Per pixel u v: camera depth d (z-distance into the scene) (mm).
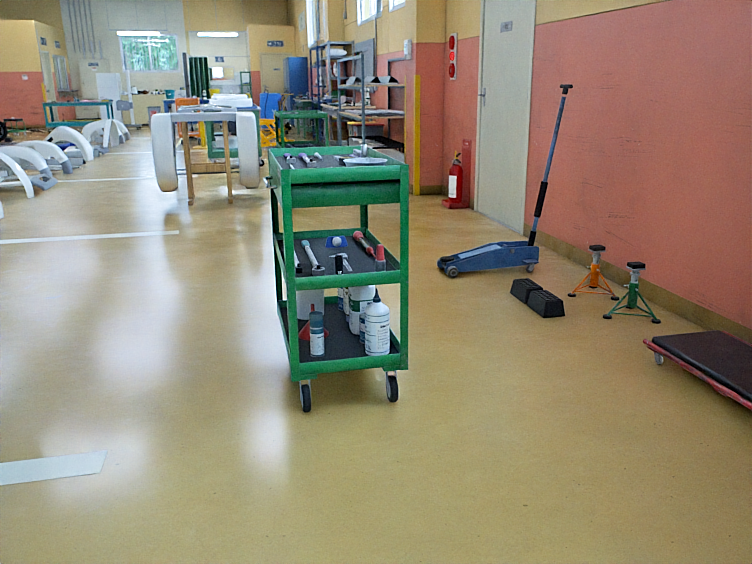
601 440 2151
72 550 1669
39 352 2909
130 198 6816
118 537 1715
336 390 2520
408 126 6873
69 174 8698
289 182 2080
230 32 20271
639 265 3177
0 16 19896
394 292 3685
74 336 3090
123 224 5553
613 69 3673
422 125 6635
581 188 4106
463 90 6037
